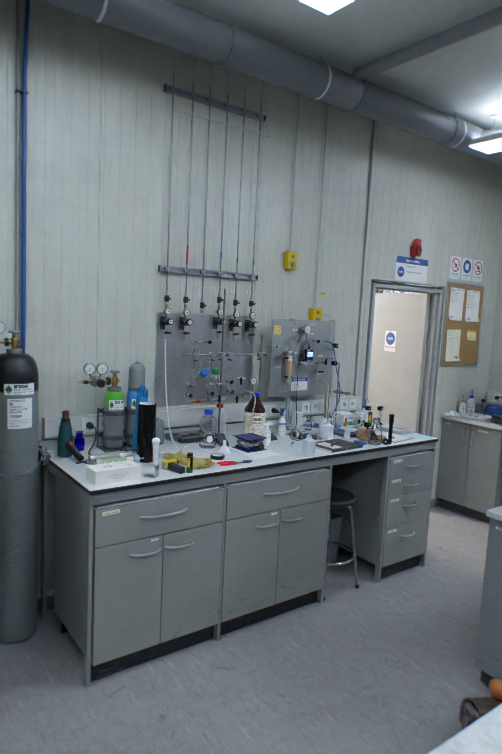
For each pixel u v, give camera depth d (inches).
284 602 131.98
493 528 104.98
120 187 126.65
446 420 208.13
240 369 152.40
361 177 170.05
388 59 130.90
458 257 203.12
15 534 112.34
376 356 225.34
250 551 121.91
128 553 104.48
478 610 138.15
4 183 112.59
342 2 96.35
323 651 118.07
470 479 200.89
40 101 114.62
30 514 114.04
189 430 144.41
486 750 5.89
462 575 156.78
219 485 116.55
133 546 104.92
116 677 106.49
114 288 128.76
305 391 160.02
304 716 98.72
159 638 110.88
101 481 101.78
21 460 111.16
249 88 143.18
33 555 115.96
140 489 104.39
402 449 148.61
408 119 153.07
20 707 97.38
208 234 141.45
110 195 125.53
